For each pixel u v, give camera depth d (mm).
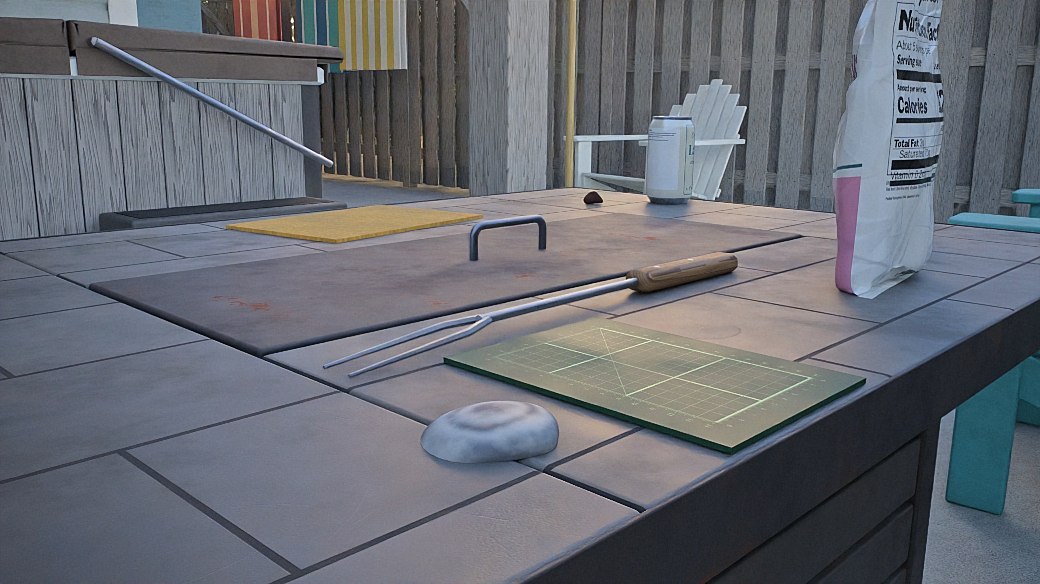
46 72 2728
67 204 2863
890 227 664
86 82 2848
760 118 5285
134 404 411
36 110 2755
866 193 652
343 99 8207
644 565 308
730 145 4940
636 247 858
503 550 281
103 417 394
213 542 284
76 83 2827
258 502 313
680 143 1216
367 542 285
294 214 1089
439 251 823
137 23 5257
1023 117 4359
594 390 427
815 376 452
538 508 310
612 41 5955
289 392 430
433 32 7205
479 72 2995
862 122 645
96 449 358
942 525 1609
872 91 638
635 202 1260
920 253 706
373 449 361
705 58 5486
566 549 283
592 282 704
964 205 4609
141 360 479
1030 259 827
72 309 592
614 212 1144
